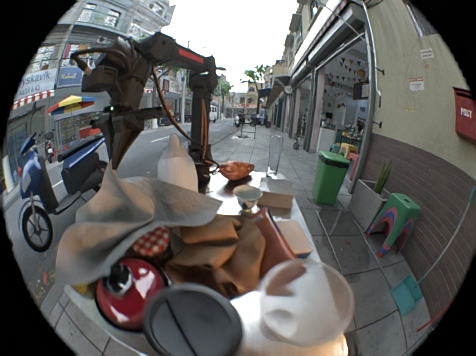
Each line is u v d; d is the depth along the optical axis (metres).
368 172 1.455
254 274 0.213
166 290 0.091
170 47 0.206
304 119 6.193
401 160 0.887
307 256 0.263
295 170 2.454
